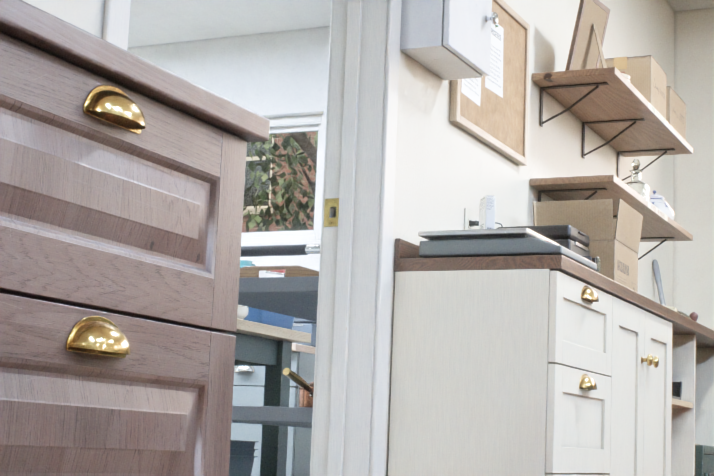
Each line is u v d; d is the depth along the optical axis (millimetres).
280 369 4896
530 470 3100
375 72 3310
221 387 1656
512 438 3130
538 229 3772
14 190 1321
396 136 3364
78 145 1422
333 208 3319
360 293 3237
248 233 7236
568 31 4743
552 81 4351
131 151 1506
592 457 3379
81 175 1417
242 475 4868
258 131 1715
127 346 1439
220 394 1654
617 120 4806
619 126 4899
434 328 3254
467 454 3170
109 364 1451
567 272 3207
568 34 4742
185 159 1597
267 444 4872
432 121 3580
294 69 7159
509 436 3134
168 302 1557
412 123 3457
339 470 3177
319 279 3296
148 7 6919
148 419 1515
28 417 1329
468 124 3753
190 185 1617
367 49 3330
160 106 1552
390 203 3287
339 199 3286
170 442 1554
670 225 4912
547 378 3124
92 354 1424
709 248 6097
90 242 1431
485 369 3183
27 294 1346
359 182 3283
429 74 3570
